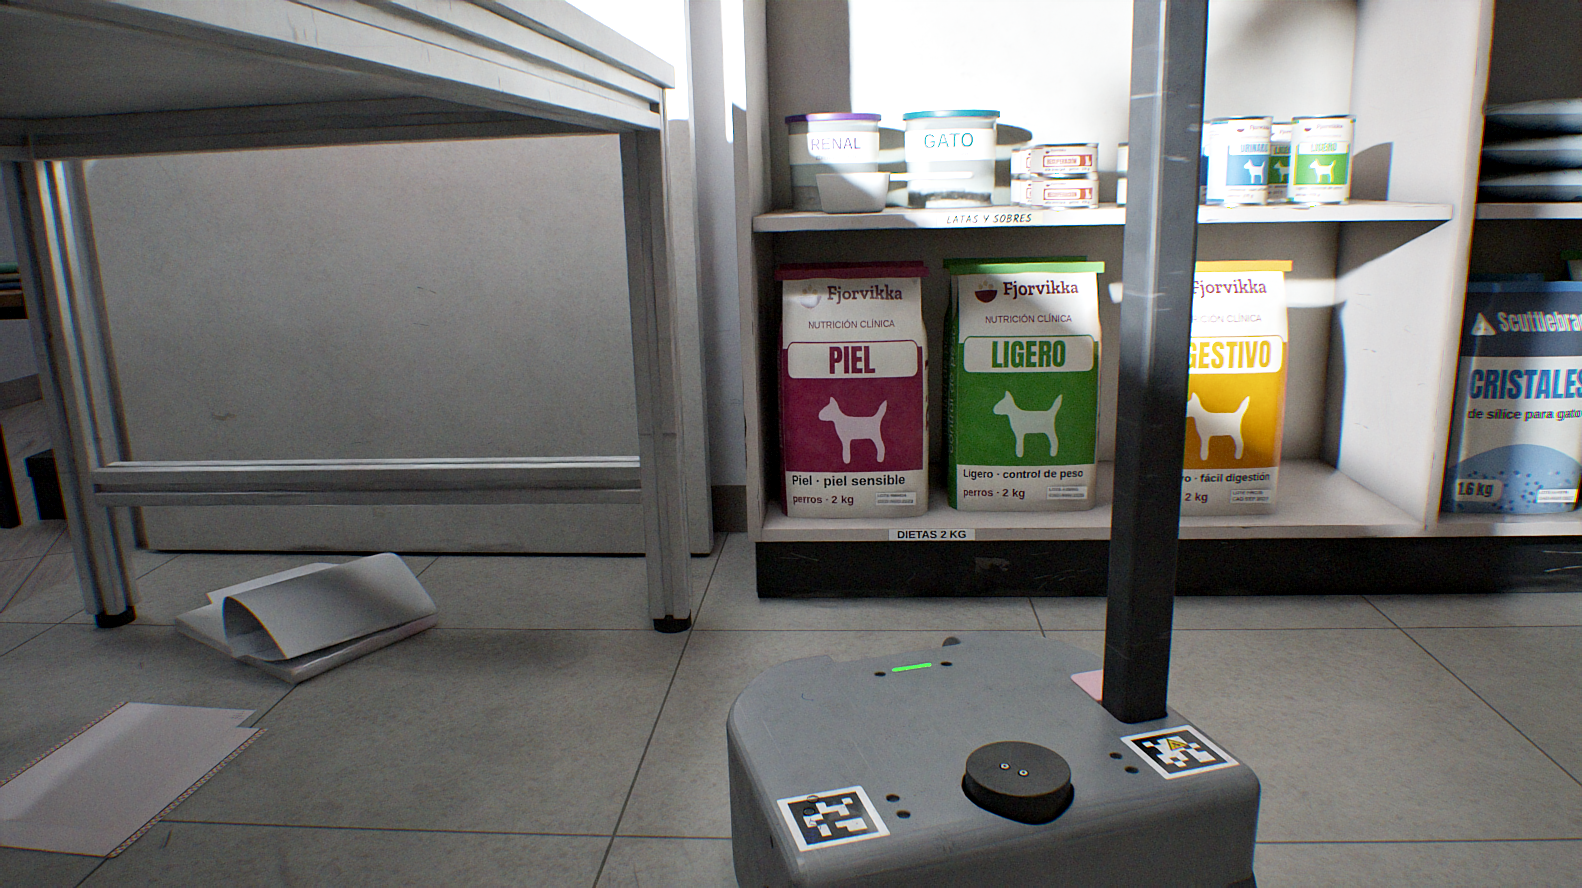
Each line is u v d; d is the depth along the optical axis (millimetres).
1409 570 1405
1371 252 1470
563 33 776
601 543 1648
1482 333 1323
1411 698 1136
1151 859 706
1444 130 1270
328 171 1541
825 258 1635
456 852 924
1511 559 1392
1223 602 1412
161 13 337
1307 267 1588
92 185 1577
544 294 1559
